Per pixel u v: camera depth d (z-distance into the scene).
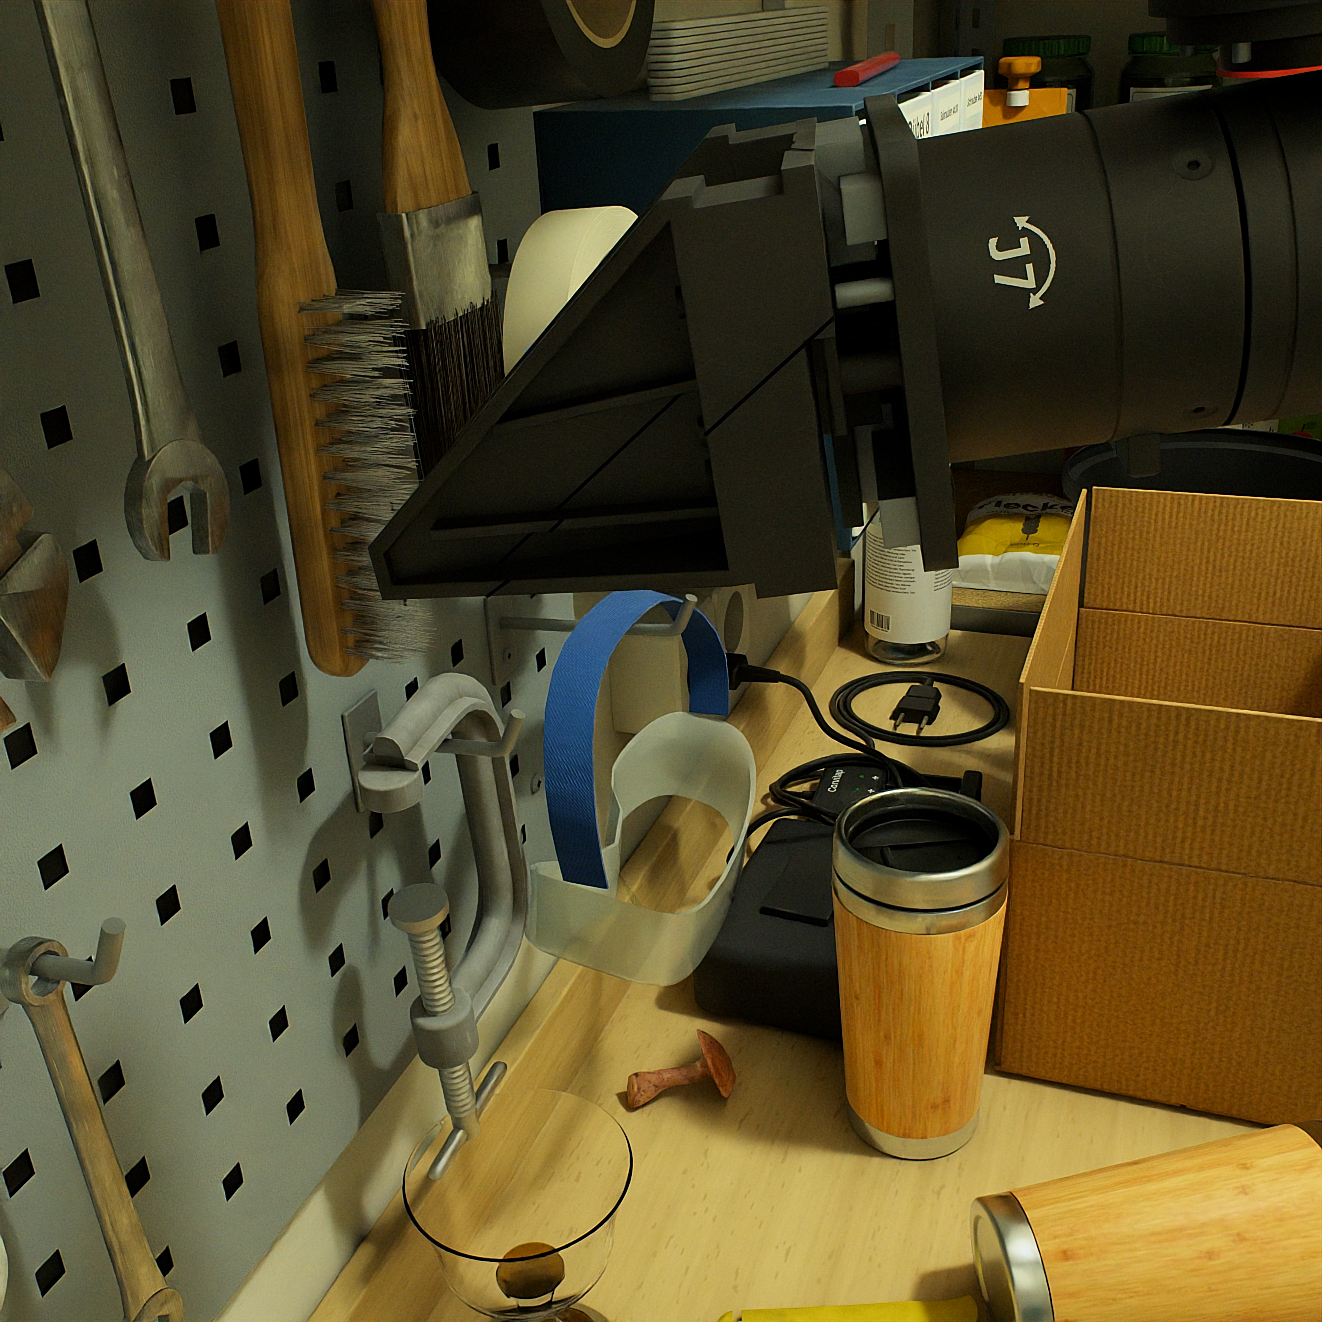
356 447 0.432
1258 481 1.121
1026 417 0.263
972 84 0.851
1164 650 0.954
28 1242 0.403
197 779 0.452
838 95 0.654
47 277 0.372
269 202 0.407
